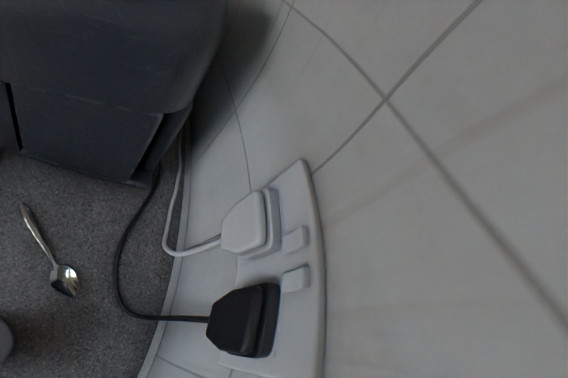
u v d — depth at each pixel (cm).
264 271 8.8
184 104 19.9
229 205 18.4
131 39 15.7
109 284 23.7
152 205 30.5
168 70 16.4
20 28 18.8
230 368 6.2
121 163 28.0
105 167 30.0
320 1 7.3
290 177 9.8
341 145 5.9
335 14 5.9
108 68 18.5
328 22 6.8
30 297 23.3
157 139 26.5
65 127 26.9
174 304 19.7
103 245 27.4
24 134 31.4
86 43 17.6
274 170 12.8
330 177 6.4
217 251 17.1
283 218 9.2
